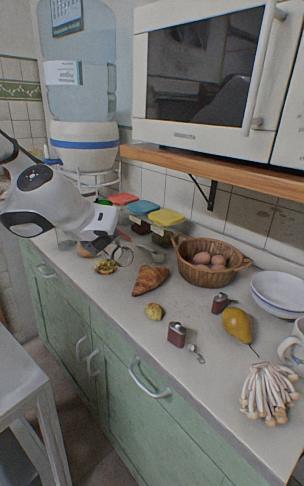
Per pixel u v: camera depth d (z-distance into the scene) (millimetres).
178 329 546
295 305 671
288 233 762
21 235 561
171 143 539
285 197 390
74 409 1281
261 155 411
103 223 562
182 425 594
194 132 491
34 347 1593
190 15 432
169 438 679
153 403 672
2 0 1387
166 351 550
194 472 631
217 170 462
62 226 555
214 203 923
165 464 745
